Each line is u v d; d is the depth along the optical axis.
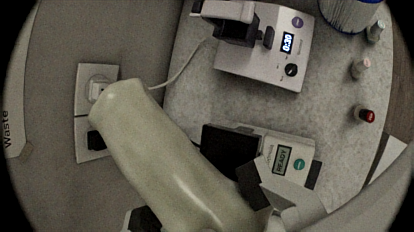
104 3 0.235
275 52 0.264
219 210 0.079
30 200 0.177
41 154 0.203
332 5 0.193
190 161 0.091
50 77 0.198
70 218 0.262
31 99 0.174
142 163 0.086
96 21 0.238
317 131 0.293
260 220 0.080
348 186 0.267
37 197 0.192
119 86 0.098
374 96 0.233
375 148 0.237
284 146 0.262
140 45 0.341
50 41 0.178
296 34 0.251
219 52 0.304
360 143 0.254
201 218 0.077
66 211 0.253
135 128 0.091
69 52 0.216
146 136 0.091
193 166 0.089
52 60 0.192
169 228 0.078
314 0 0.261
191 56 0.387
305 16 0.240
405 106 0.655
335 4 0.183
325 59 0.273
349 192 0.265
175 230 0.077
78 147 0.265
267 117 0.334
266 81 0.276
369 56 0.228
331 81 0.273
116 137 0.088
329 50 0.266
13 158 0.150
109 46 0.280
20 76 0.146
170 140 0.094
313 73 0.287
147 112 0.098
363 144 0.251
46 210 0.208
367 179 0.371
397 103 0.692
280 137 0.277
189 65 0.399
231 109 0.365
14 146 0.152
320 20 0.264
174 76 0.399
